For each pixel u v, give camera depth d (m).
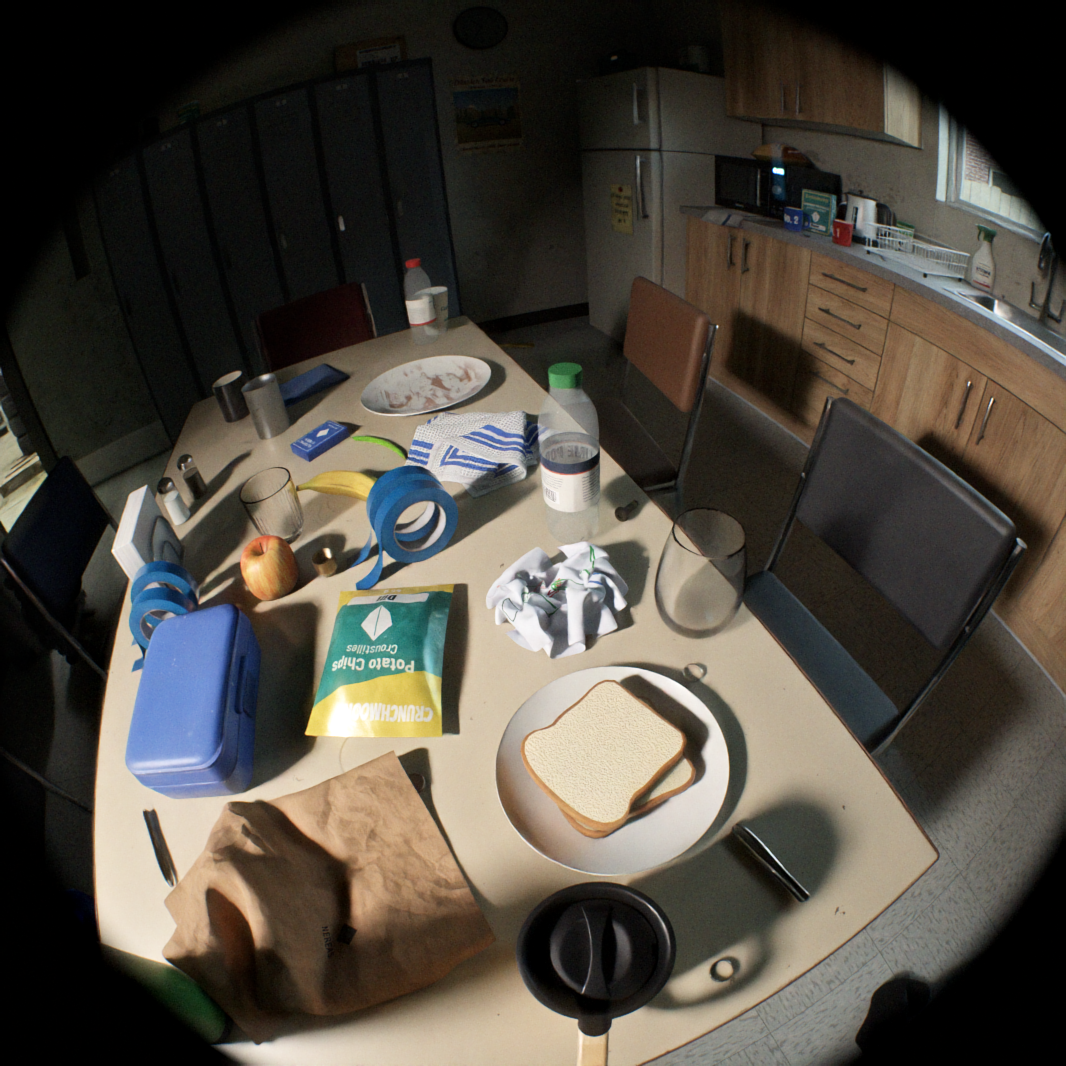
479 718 0.479
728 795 0.401
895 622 1.383
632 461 1.238
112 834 0.358
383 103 1.740
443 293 1.173
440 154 2.036
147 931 0.287
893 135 1.152
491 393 0.959
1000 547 0.492
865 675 0.758
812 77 1.248
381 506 0.581
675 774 0.400
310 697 0.501
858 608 1.442
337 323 1.553
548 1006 0.202
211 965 0.243
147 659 0.448
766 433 2.188
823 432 0.756
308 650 0.547
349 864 0.370
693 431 1.141
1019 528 1.121
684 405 1.124
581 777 0.395
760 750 0.428
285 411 0.935
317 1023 0.257
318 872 0.358
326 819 0.386
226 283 2.007
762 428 2.220
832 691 0.746
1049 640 1.095
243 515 0.748
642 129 1.846
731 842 0.369
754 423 2.254
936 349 1.239
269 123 1.573
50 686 1.350
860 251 1.444
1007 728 1.032
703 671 0.497
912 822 0.343
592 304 3.037
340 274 2.255
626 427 1.354
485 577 0.613
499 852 0.382
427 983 0.287
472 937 0.314
